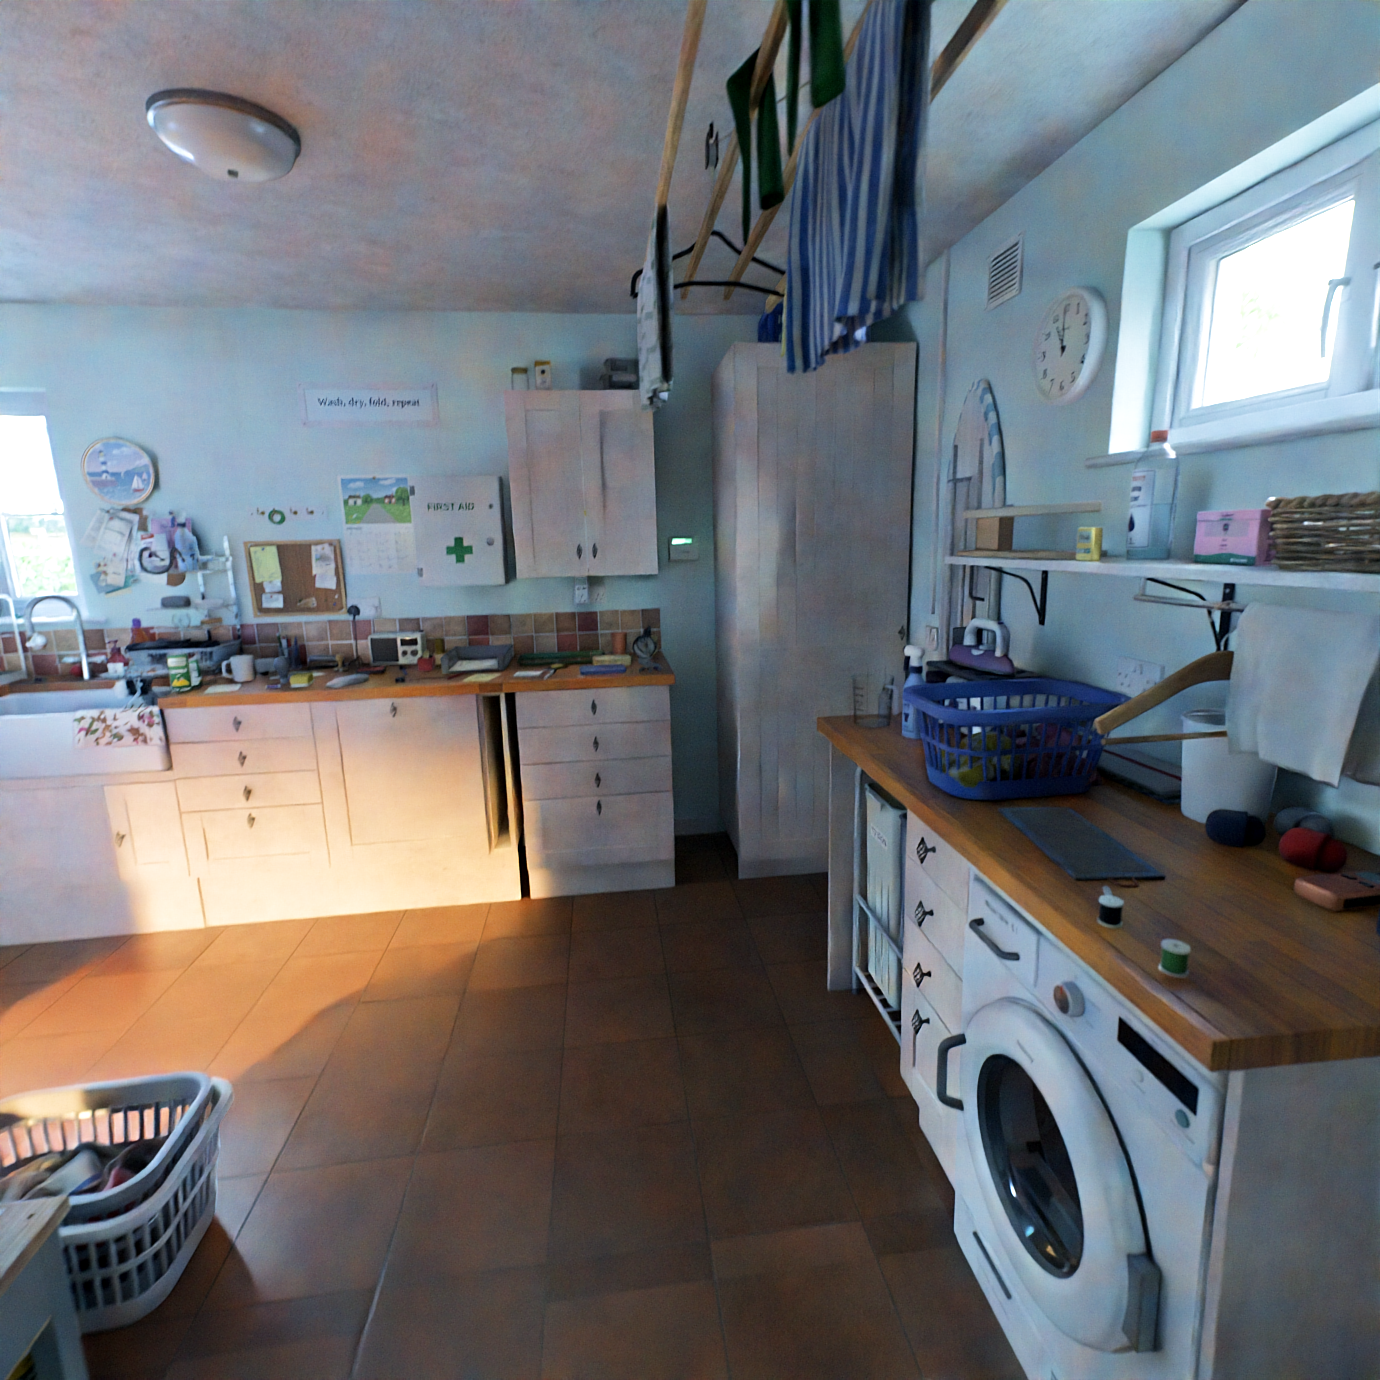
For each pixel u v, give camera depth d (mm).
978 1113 1377
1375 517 1049
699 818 3780
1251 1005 891
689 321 3347
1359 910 1101
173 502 3235
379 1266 1589
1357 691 1041
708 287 2986
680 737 3704
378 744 2918
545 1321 1469
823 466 2948
